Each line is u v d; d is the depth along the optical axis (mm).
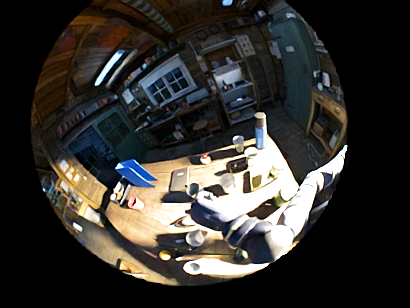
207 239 209
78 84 950
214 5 666
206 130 2241
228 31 1260
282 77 1318
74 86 595
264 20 599
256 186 347
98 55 822
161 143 2879
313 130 580
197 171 670
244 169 476
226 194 424
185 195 535
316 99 366
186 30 1399
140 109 2754
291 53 503
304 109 730
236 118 2117
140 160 2800
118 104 2641
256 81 1624
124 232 317
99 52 776
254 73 1692
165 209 484
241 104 1787
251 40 1240
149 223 401
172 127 2948
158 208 505
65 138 838
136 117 2957
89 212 655
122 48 1168
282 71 1212
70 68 412
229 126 2194
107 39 355
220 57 1678
